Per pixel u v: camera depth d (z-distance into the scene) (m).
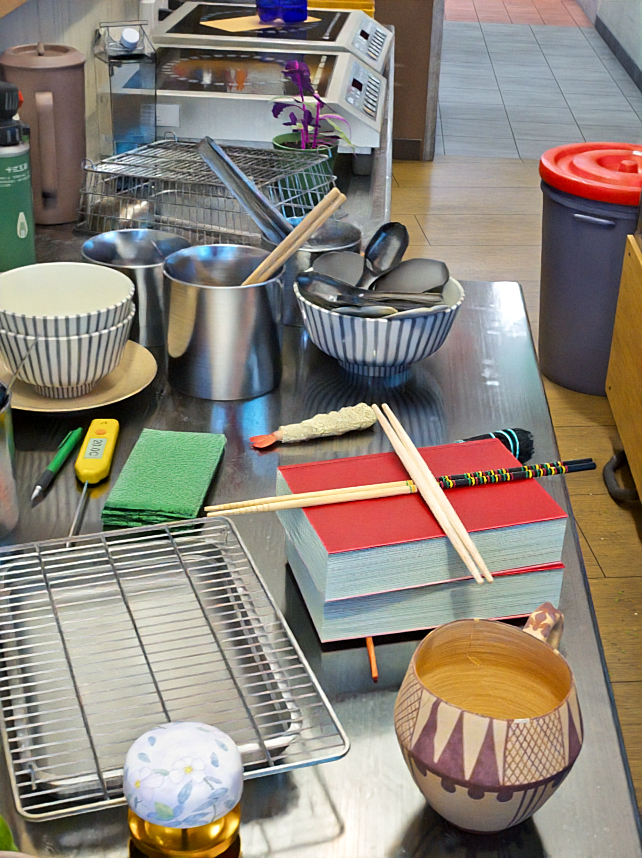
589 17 8.077
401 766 0.900
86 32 2.429
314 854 0.826
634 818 0.862
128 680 0.972
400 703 0.823
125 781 0.718
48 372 1.317
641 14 6.432
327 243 1.647
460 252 4.195
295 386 1.431
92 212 1.860
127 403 1.381
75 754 0.899
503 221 4.489
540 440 1.337
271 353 1.396
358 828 0.847
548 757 0.785
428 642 0.847
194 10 2.803
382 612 1.018
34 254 1.712
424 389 1.435
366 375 1.462
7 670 0.926
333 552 0.966
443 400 1.412
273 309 1.374
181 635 1.024
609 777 0.897
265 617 1.050
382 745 0.919
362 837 0.840
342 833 0.843
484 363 1.501
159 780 0.705
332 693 0.968
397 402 1.404
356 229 1.603
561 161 3.231
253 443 1.311
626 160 3.180
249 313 1.353
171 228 1.913
